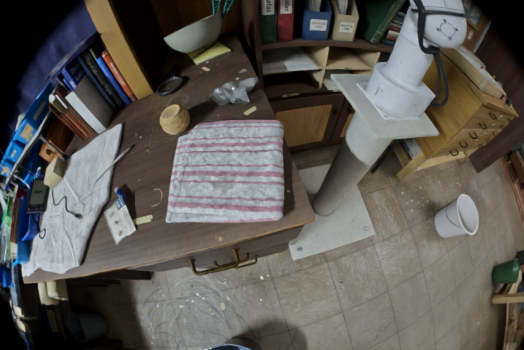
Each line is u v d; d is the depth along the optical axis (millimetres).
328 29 444
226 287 943
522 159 964
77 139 398
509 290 619
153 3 304
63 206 307
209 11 449
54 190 327
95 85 298
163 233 294
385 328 839
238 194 300
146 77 372
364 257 987
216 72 444
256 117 374
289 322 880
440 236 1009
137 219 302
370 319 866
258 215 289
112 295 885
